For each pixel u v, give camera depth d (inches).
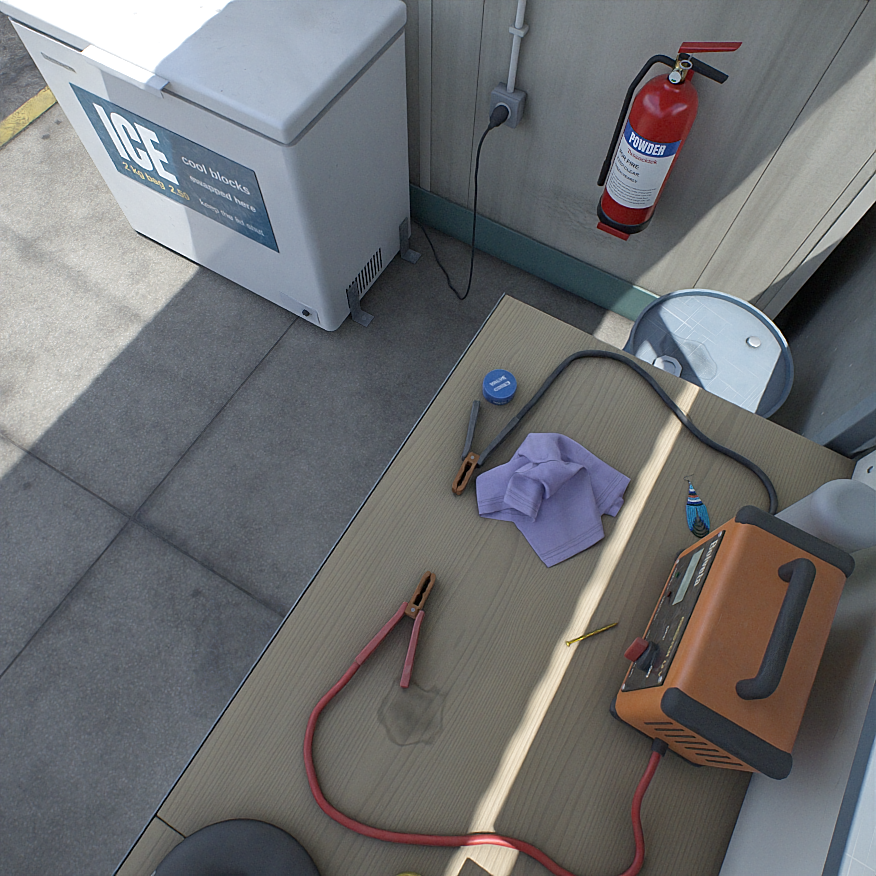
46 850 60.59
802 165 58.72
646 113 55.72
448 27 66.28
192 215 76.99
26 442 77.99
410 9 66.92
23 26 63.14
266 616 69.86
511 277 89.67
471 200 85.11
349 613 35.70
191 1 61.14
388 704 33.78
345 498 75.66
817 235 63.46
